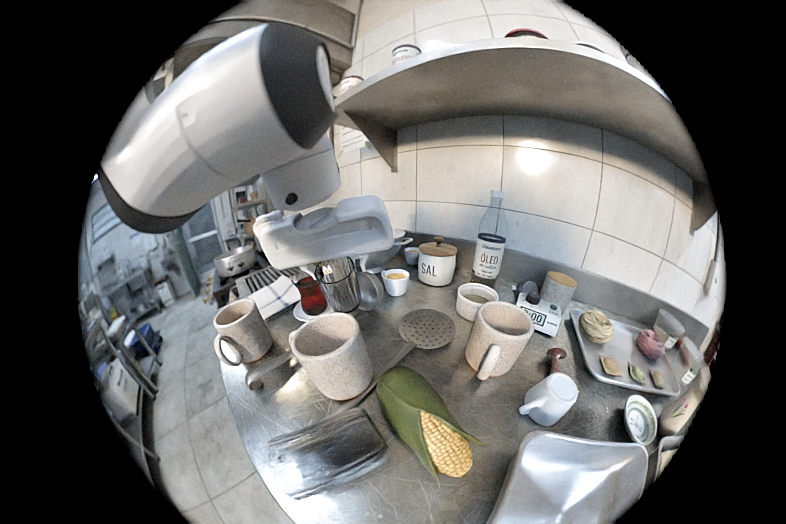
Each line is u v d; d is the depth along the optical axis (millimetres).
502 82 171
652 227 145
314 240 211
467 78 187
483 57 118
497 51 94
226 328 168
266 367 184
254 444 100
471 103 281
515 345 172
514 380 194
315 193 146
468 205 496
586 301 341
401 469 109
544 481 63
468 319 326
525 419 139
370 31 273
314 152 120
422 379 170
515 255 448
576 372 175
